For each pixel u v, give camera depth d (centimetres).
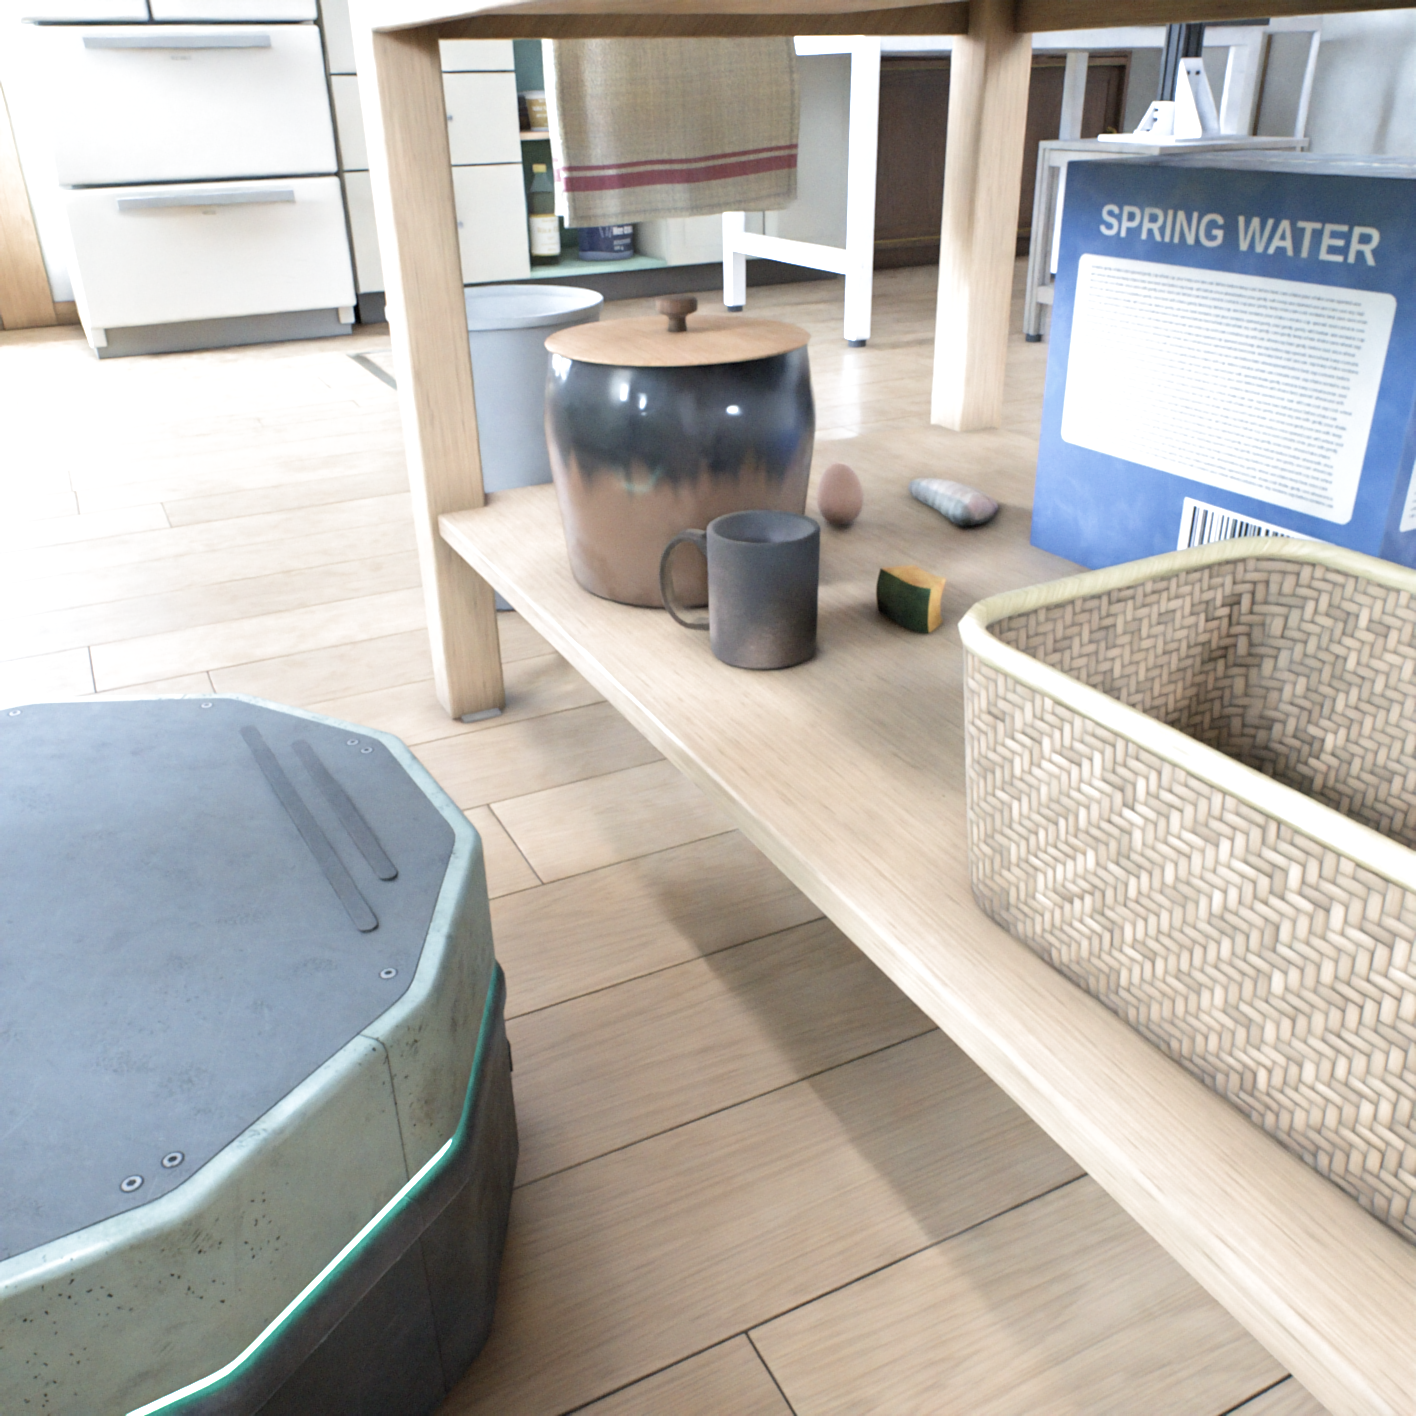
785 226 414.5
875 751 81.0
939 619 98.9
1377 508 84.8
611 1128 83.8
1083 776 54.1
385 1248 55.3
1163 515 101.2
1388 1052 44.0
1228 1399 65.8
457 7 87.0
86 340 361.0
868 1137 82.6
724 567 89.9
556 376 99.6
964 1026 58.5
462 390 124.3
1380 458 83.8
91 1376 45.5
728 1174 80.0
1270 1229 47.1
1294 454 89.4
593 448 97.8
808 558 89.8
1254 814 46.2
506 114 362.7
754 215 408.3
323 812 69.7
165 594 175.2
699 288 417.5
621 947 101.3
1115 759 52.0
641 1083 87.5
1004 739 58.4
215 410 276.7
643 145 135.8
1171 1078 54.2
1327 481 87.6
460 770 128.1
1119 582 65.2
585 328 106.8
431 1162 58.5
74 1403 45.6
